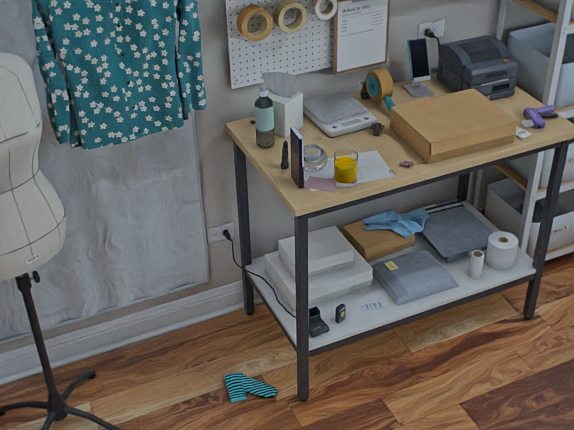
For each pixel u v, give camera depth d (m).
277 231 3.405
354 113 2.941
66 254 3.004
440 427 2.978
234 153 3.034
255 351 3.307
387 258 3.335
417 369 3.209
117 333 3.319
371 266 3.266
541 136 2.853
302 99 2.884
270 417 3.032
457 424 2.987
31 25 2.511
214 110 2.971
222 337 3.375
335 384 3.155
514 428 2.967
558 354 3.256
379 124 2.885
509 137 2.801
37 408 3.092
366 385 3.148
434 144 2.681
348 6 2.922
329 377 3.185
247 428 2.993
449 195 3.720
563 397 3.078
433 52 3.247
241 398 3.094
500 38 3.273
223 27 2.811
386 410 3.047
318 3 2.820
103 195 2.936
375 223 3.371
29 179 2.372
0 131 2.188
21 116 2.225
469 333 3.362
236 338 3.369
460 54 3.021
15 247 2.397
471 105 2.867
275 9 2.804
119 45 2.539
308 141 2.861
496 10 3.267
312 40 2.962
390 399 3.089
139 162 2.925
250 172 3.186
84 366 3.261
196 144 2.982
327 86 3.122
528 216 3.424
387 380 3.166
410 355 3.270
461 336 3.349
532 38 3.364
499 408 3.042
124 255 3.126
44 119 2.690
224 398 3.111
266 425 3.003
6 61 2.229
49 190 2.462
